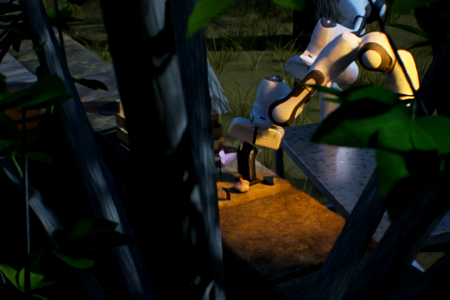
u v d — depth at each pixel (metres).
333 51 3.177
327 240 3.087
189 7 1.775
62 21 2.172
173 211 0.937
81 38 8.077
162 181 0.896
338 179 3.687
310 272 2.941
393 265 1.399
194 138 1.760
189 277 1.044
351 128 0.811
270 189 3.476
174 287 1.063
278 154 4.229
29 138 1.187
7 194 1.506
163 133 0.837
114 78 4.808
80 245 1.131
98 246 1.112
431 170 0.790
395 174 0.778
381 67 3.103
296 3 0.704
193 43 1.768
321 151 3.955
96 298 1.579
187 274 1.039
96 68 4.988
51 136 4.959
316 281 1.768
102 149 4.102
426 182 0.776
